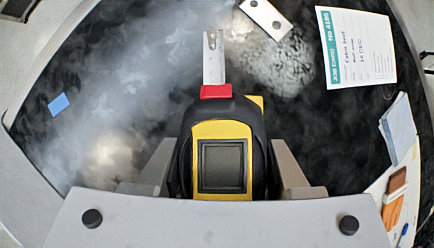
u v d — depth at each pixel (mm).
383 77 344
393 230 463
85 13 294
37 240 396
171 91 336
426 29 1079
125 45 314
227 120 108
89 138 346
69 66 314
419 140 392
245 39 322
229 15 311
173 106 341
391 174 399
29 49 1013
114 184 368
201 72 331
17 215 377
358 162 387
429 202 468
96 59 316
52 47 303
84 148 350
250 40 322
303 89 345
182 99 340
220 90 115
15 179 354
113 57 317
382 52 331
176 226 52
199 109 110
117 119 341
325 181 391
